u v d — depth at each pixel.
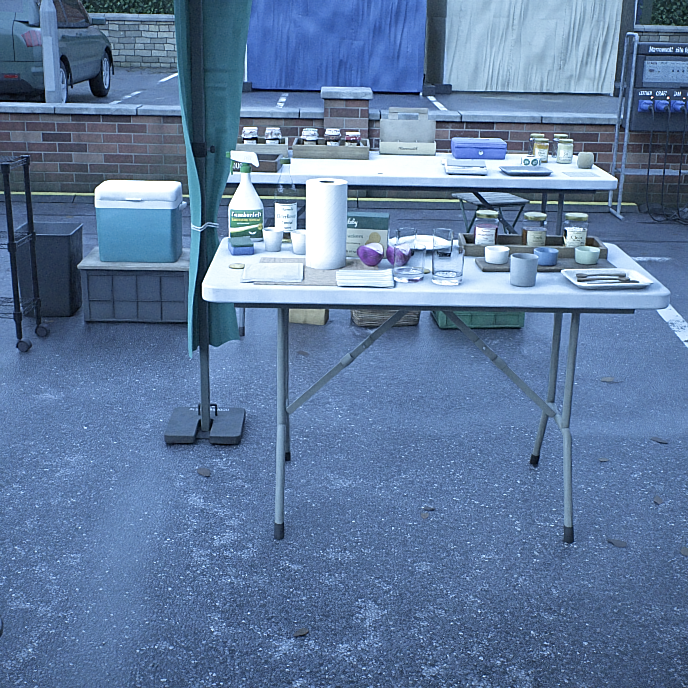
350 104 7.470
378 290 2.601
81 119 7.532
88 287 4.678
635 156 7.674
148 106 7.656
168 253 4.685
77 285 4.874
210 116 3.261
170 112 7.503
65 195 7.534
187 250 4.947
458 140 4.863
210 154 3.296
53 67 10.600
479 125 7.586
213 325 3.472
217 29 3.182
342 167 4.525
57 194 7.542
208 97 3.241
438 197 7.751
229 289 2.594
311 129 4.893
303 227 6.826
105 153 7.613
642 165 7.696
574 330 2.839
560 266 2.809
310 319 4.769
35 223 4.910
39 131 7.556
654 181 7.735
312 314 4.758
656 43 6.990
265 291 2.597
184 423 3.526
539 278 2.735
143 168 7.652
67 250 4.687
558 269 2.797
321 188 2.689
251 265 2.770
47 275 4.727
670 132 7.621
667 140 6.962
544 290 2.620
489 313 4.737
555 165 4.716
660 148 7.658
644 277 2.696
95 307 4.709
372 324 4.736
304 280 2.650
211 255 3.396
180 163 7.644
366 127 7.523
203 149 3.233
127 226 4.641
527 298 2.612
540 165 4.706
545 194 4.912
